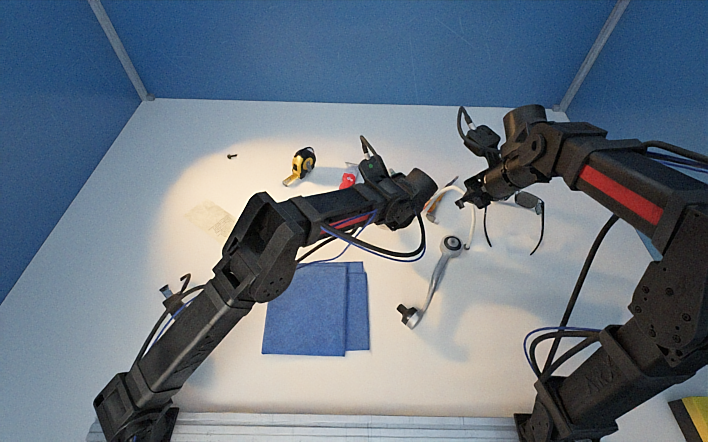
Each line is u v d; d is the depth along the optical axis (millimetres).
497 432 546
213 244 789
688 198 260
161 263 755
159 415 462
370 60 1029
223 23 951
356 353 646
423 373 627
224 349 645
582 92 1054
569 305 436
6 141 694
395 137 1041
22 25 721
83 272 737
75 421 568
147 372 434
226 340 655
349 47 999
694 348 270
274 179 921
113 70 992
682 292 264
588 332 374
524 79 1071
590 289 740
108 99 975
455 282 743
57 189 815
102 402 438
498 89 1099
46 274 732
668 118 761
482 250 795
